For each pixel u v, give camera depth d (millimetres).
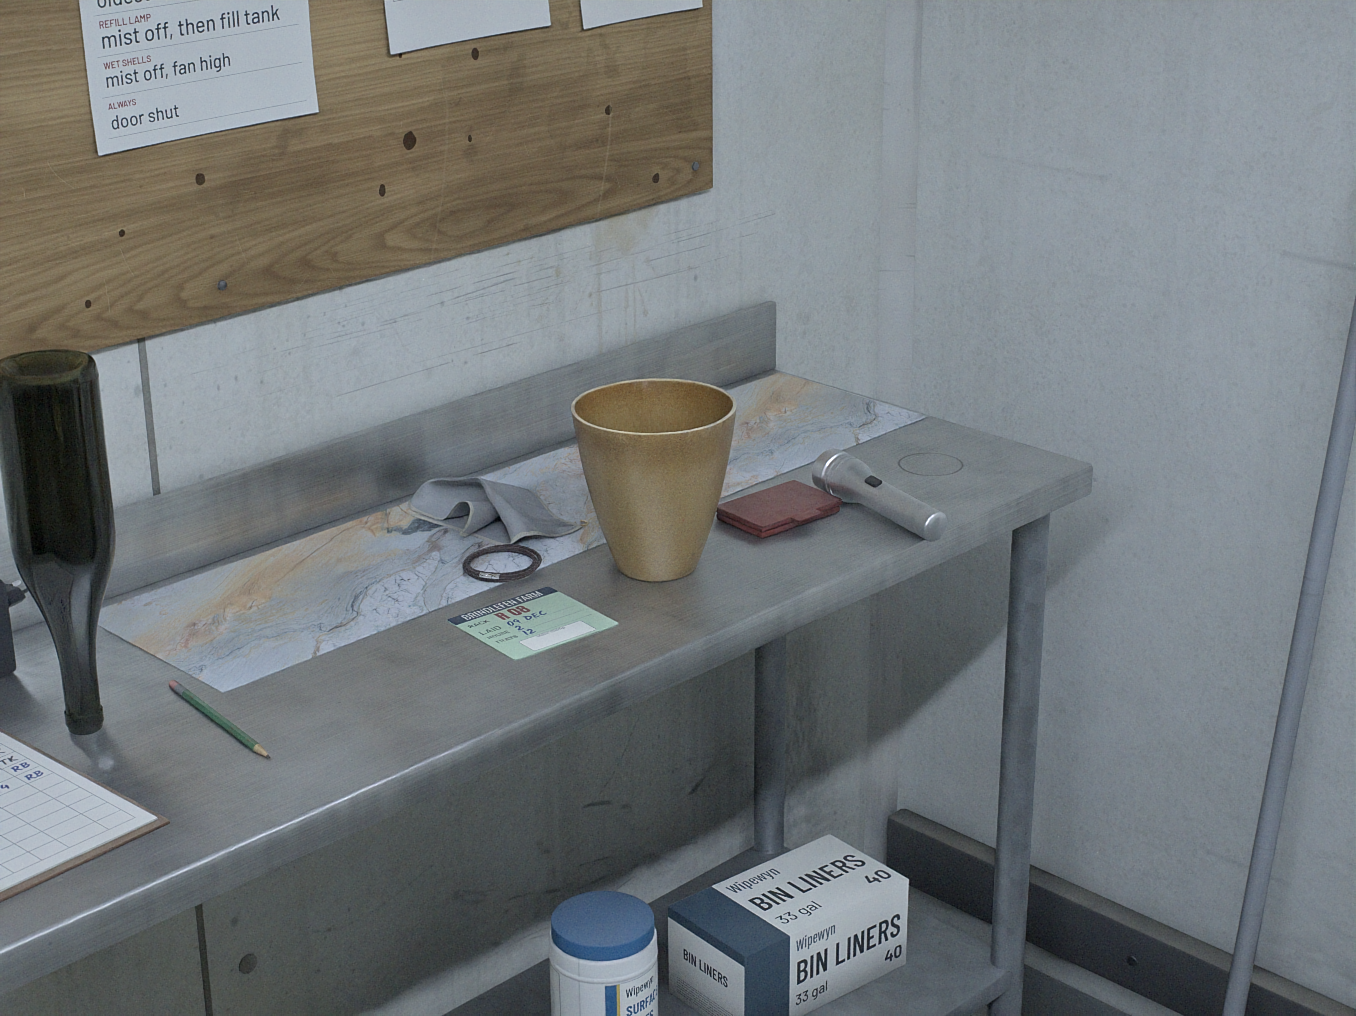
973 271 2689
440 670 1916
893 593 2914
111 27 1909
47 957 1557
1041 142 2568
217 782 1741
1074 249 2576
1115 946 2771
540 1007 2499
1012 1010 2577
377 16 2105
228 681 1898
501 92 2236
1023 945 2554
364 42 2102
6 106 1862
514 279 2331
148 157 1970
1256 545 2511
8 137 1871
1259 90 2355
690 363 2528
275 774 1752
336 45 2080
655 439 1987
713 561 2122
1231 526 2528
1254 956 2454
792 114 2568
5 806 1700
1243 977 2456
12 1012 2122
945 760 2943
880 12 2630
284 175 2077
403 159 2171
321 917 2373
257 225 2070
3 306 1908
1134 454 2595
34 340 1937
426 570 2106
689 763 2741
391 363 2243
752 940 2418
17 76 1862
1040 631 2405
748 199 2552
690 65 2413
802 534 2180
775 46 2518
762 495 2234
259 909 2308
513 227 2294
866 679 2956
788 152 2580
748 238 2570
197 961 2267
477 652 1947
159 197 1989
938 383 2775
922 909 3050
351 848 2377
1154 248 2499
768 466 2343
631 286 2456
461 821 2485
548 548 2151
